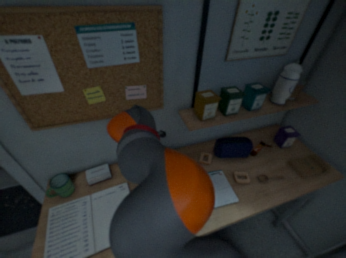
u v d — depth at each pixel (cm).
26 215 167.0
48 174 98.4
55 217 83.0
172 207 26.9
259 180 101.4
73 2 55.8
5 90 63.6
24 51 58.5
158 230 26.4
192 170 30.8
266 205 91.7
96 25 60.5
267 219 170.4
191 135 118.6
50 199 91.2
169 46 75.0
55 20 56.1
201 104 85.1
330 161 116.9
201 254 31.9
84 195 93.3
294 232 156.2
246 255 147.5
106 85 75.3
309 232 142.8
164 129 106.2
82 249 73.4
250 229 163.1
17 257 142.4
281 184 101.6
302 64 110.1
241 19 76.9
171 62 80.0
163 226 26.4
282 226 165.9
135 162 40.3
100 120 87.1
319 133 119.9
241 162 113.3
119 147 46.9
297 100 109.6
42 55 60.8
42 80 65.8
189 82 90.3
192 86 92.6
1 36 54.2
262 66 100.0
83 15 57.6
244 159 115.3
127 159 42.1
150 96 86.3
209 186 30.3
